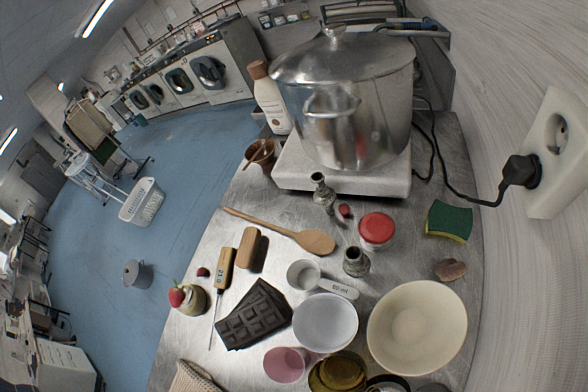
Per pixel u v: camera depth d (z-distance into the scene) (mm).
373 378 237
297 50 301
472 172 398
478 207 351
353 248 272
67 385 538
